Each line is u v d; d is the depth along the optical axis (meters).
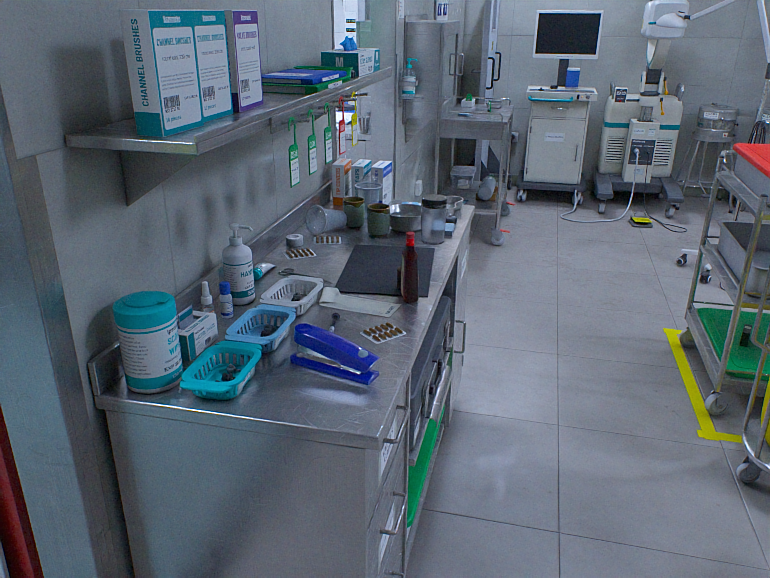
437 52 3.513
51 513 1.265
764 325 2.995
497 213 4.505
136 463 1.279
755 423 2.387
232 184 1.710
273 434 1.173
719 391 2.624
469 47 5.805
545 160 5.498
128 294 1.314
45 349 1.110
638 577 1.935
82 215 1.160
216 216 1.642
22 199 1.018
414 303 1.630
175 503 1.297
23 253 1.043
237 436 1.195
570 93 5.173
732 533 2.103
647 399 2.811
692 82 5.517
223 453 1.219
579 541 2.060
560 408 2.740
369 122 3.649
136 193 1.265
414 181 4.199
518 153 6.055
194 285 1.542
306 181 2.250
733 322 2.507
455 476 2.336
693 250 4.224
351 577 1.265
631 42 5.506
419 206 2.215
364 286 1.718
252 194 1.835
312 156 1.483
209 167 1.583
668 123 5.363
